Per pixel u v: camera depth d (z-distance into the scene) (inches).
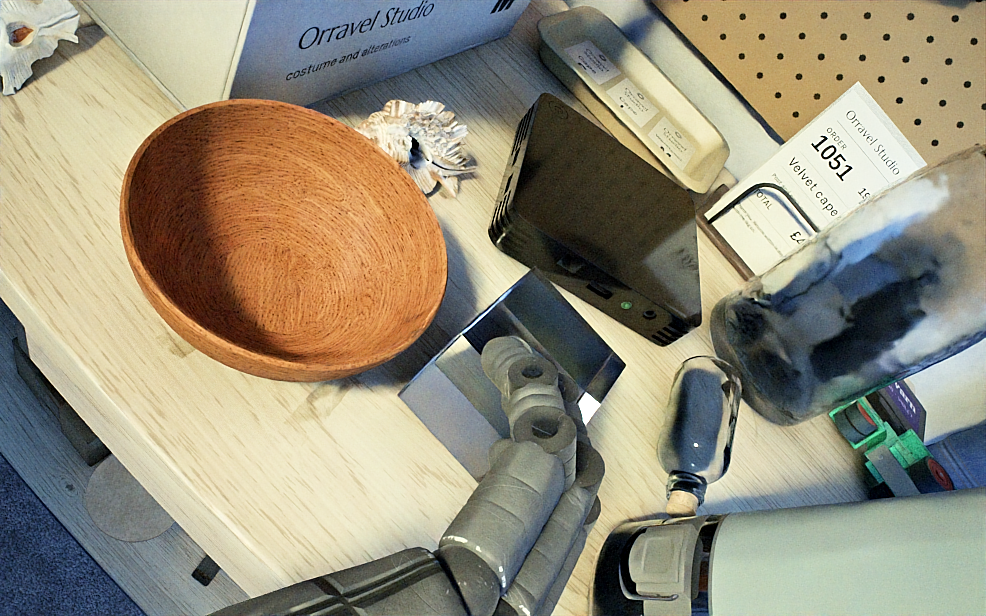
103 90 9.97
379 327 9.47
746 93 21.33
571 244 13.11
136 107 10.18
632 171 16.31
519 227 12.81
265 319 9.24
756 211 18.86
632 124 18.25
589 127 16.23
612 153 16.20
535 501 3.64
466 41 16.49
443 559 3.29
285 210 10.09
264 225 9.91
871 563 7.16
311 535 8.38
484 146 15.21
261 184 9.78
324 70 11.69
